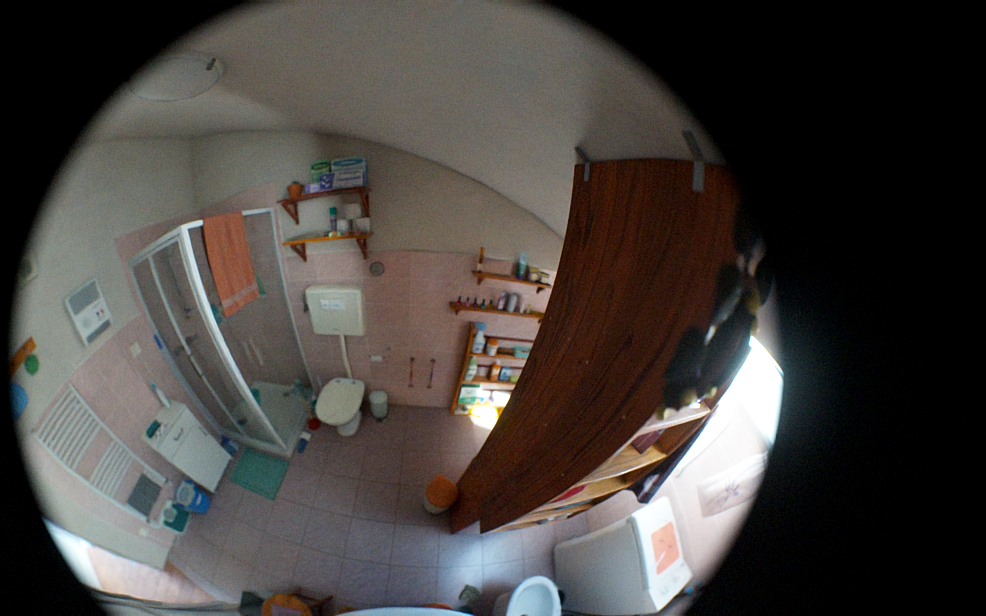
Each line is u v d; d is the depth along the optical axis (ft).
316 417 6.924
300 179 3.467
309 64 0.574
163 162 1.863
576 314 1.295
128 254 2.048
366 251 4.436
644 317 0.647
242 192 3.531
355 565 3.417
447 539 3.922
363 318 5.130
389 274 4.739
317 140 2.899
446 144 1.999
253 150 2.883
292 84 0.877
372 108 1.434
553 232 3.536
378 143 2.943
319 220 4.077
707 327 0.251
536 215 3.215
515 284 4.455
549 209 2.415
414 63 0.544
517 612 1.767
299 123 2.219
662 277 0.485
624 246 0.713
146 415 2.948
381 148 3.029
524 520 1.995
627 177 0.490
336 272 4.817
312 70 0.669
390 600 2.742
